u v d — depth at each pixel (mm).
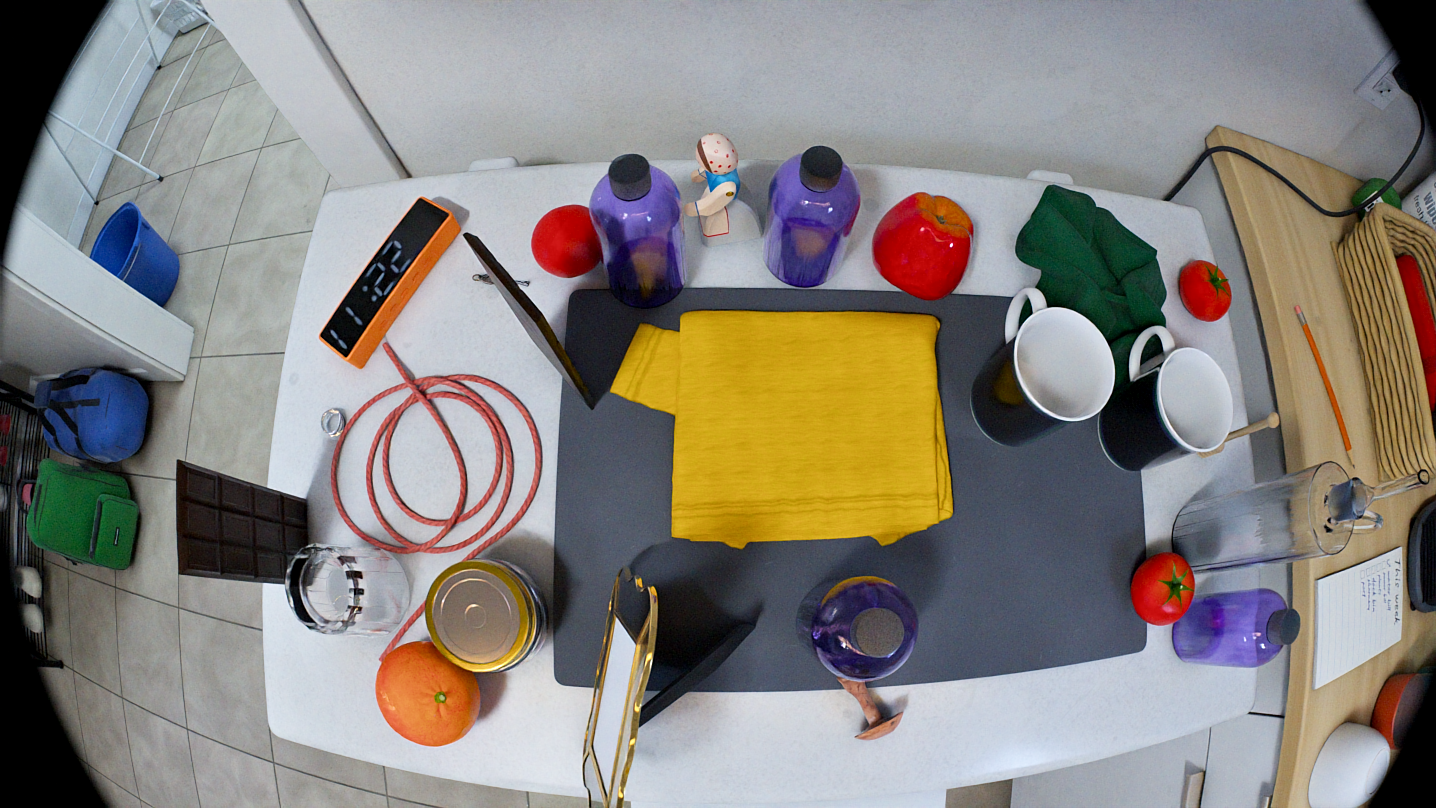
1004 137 647
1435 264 446
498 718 448
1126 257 525
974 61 539
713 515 479
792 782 441
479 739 443
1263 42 413
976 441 505
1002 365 441
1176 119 564
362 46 484
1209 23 417
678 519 478
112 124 1561
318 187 1530
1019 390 419
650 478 494
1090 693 457
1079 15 456
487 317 528
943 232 470
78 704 1101
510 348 521
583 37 520
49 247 791
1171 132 588
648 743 448
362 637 459
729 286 537
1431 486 449
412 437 501
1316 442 461
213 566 336
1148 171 667
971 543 485
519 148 675
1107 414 490
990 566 480
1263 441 544
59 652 1138
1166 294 541
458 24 483
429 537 482
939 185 567
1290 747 399
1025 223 560
